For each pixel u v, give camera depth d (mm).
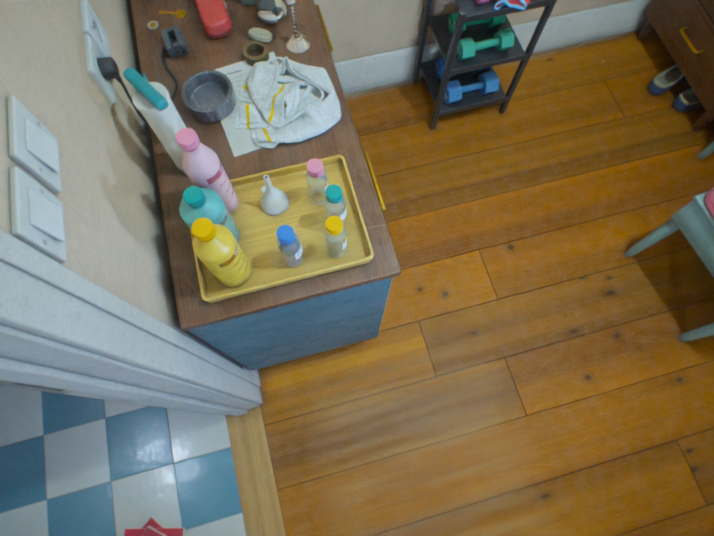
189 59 1049
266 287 858
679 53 1857
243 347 1137
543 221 1785
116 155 807
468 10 1423
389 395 1565
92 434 1516
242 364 1326
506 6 1430
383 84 1986
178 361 820
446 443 1516
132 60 1068
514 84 1784
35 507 1444
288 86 977
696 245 1411
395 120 1934
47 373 534
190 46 1061
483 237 1761
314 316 1045
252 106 987
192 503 1451
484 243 1753
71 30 749
